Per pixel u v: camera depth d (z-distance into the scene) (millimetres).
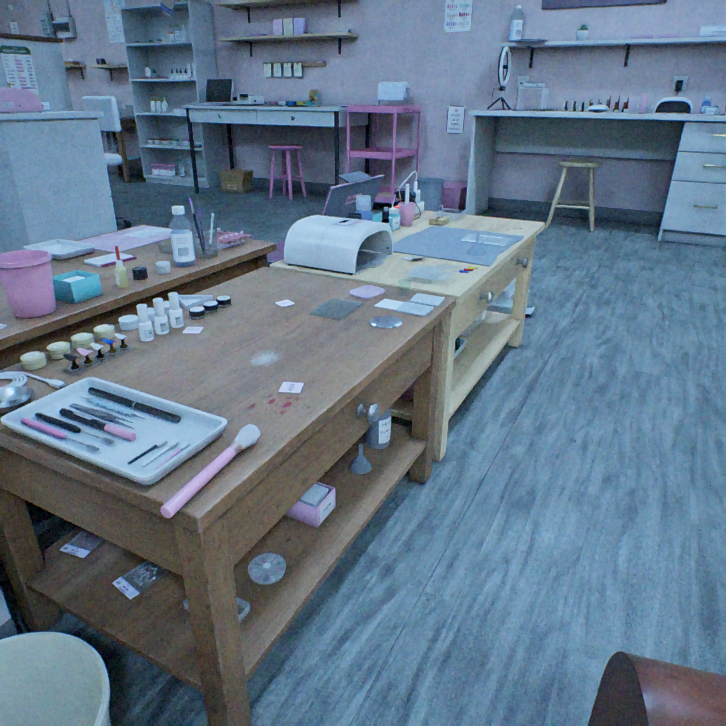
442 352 1298
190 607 674
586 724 824
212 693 731
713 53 3631
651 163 4019
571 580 1073
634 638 958
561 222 4216
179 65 5555
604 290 2716
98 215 2930
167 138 5842
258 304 1140
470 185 4139
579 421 1606
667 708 427
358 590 1047
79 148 2759
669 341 2147
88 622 843
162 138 5878
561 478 1363
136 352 921
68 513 745
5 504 846
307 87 5026
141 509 655
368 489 1128
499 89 4084
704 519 1233
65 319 1074
